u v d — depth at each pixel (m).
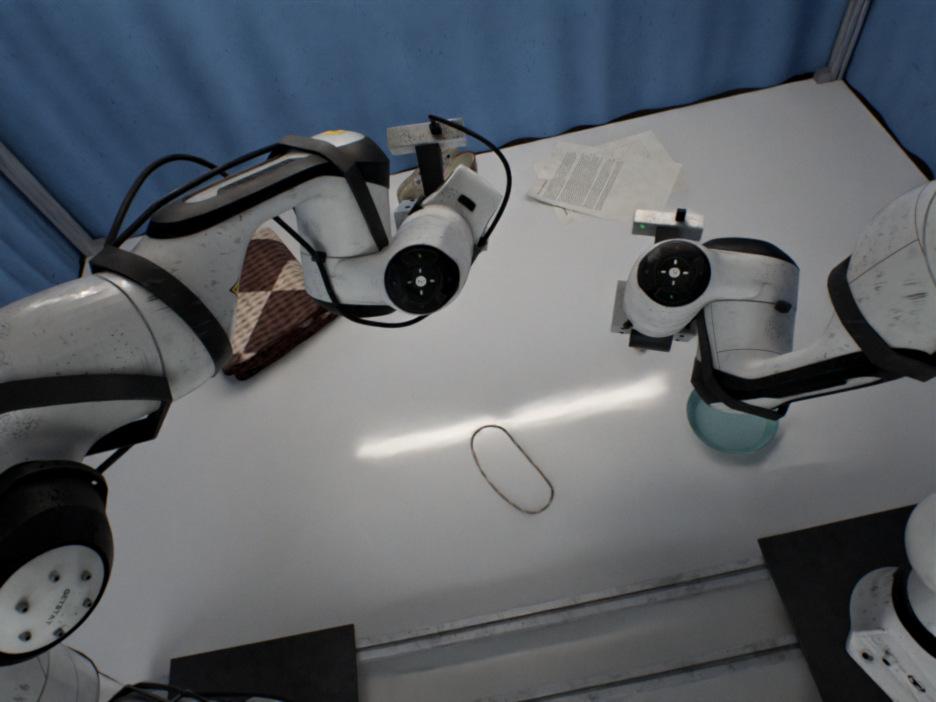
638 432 1.064
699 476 1.007
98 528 0.381
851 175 1.297
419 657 0.926
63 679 0.464
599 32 1.309
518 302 1.253
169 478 1.160
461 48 1.292
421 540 1.022
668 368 1.121
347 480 1.101
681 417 1.067
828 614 0.839
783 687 0.832
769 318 0.627
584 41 1.331
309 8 1.184
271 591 1.015
